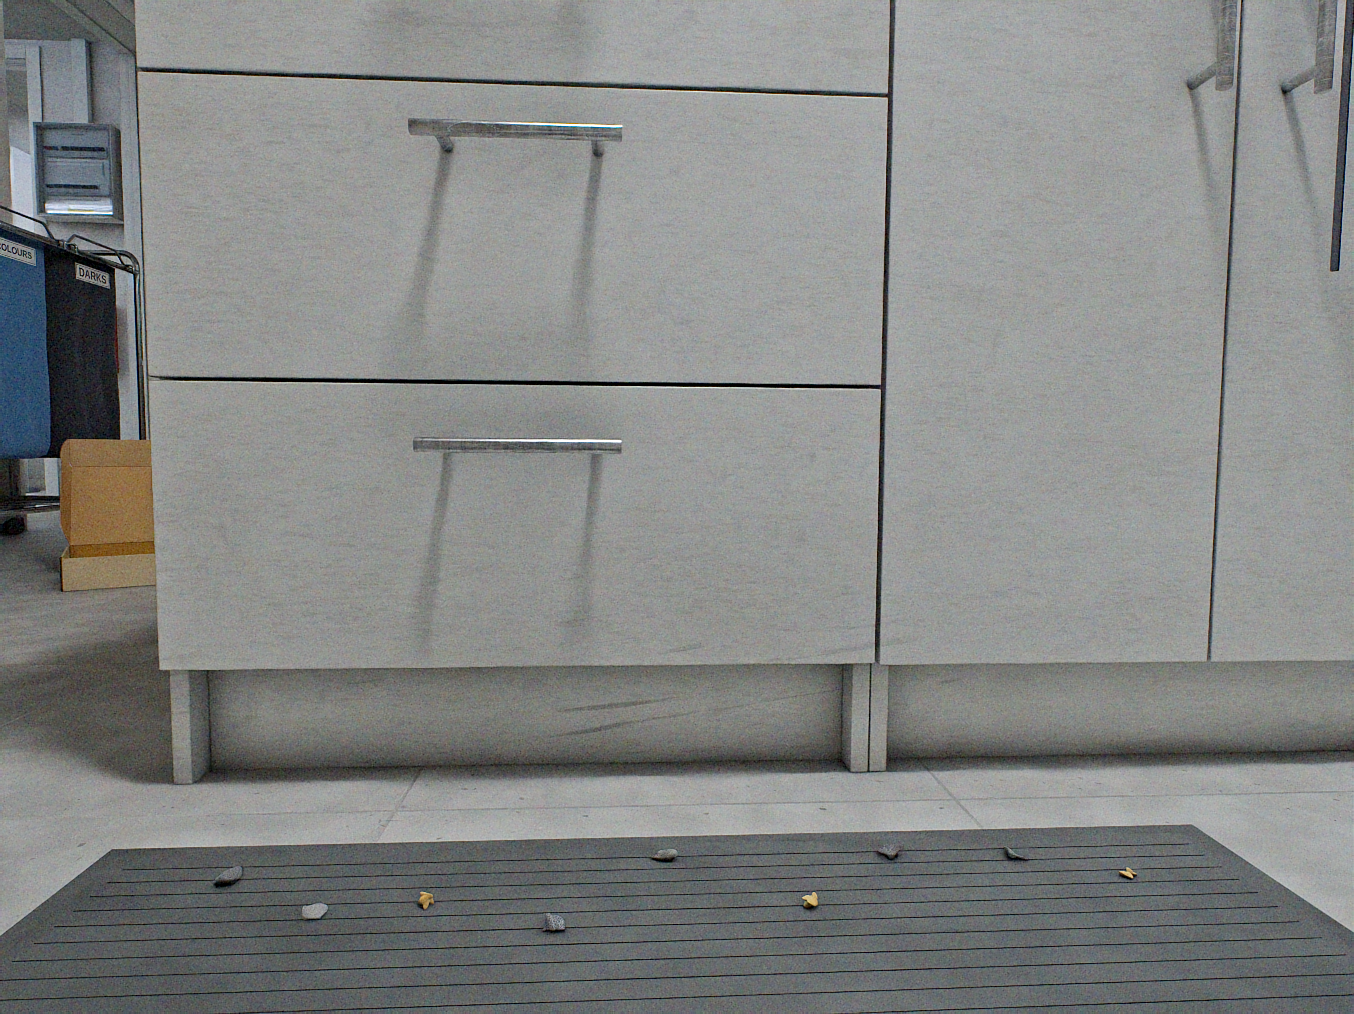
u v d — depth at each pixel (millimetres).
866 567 691
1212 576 714
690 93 655
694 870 541
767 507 682
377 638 669
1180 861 558
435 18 639
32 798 657
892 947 458
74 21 3368
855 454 684
